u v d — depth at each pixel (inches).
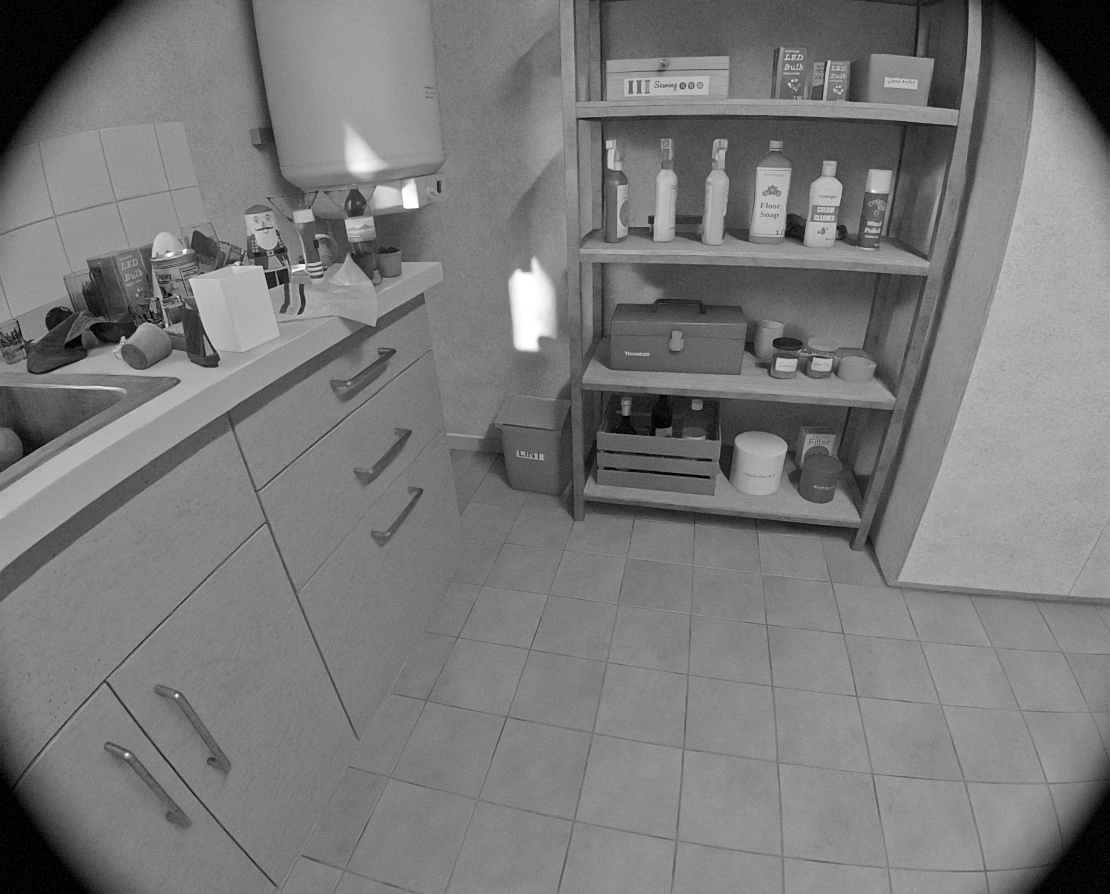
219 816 28.02
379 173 52.04
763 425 77.48
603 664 53.69
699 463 67.21
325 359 35.19
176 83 43.27
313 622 36.20
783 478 72.14
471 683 52.29
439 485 54.07
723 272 68.25
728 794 42.04
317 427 35.05
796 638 55.29
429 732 47.88
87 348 31.45
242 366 26.44
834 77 45.57
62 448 19.55
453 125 66.19
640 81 48.99
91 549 20.66
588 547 68.90
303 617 35.11
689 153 62.18
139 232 42.49
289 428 32.45
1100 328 40.41
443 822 40.98
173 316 30.49
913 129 54.12
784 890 35.53
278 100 48.62
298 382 32.85
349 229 37.24
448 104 64.98
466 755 45.93
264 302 28.89
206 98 46.88
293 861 37.63
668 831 39.85
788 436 77.46
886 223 60.86
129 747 22.48
